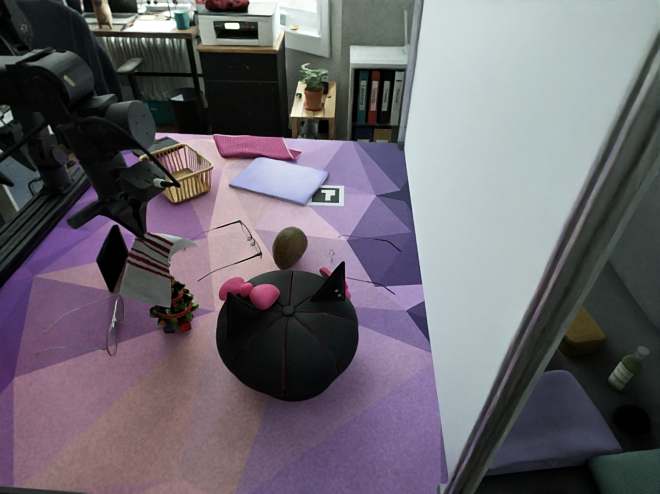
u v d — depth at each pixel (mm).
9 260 927
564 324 327
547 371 1101
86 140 581
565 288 310
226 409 710
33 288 908
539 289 324
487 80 547
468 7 663
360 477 633
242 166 1294
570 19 341
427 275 880
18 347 796
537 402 1073
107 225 1071
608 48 287
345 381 752
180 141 1408
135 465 641
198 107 2896
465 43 669
